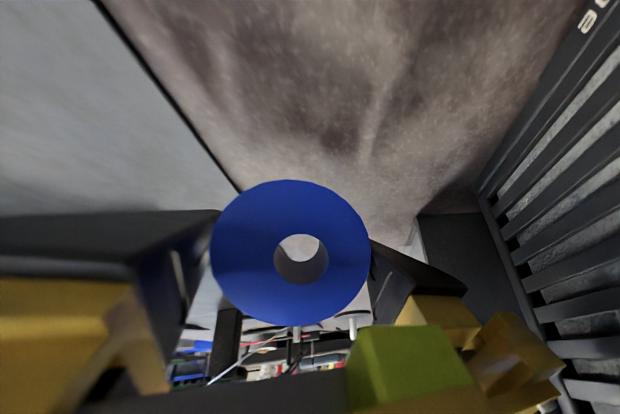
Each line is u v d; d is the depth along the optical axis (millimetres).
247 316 358
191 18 61
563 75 78
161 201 115
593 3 66
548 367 62
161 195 112
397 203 153
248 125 90
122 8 58
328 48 71
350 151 108
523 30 75
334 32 68
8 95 68
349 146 106
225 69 72
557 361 66
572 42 73
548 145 85
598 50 66
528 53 82
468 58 80
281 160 107
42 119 75
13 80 65
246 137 94
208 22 62
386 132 102
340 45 71
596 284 77
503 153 109
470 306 144
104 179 99
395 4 65
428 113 97
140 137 85
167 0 58
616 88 63
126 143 86
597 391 76
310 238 177
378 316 87
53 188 99
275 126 92
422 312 61
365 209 153
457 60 80
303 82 79
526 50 81
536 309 98
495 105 98
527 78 90
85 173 95
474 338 84
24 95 68
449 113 98
